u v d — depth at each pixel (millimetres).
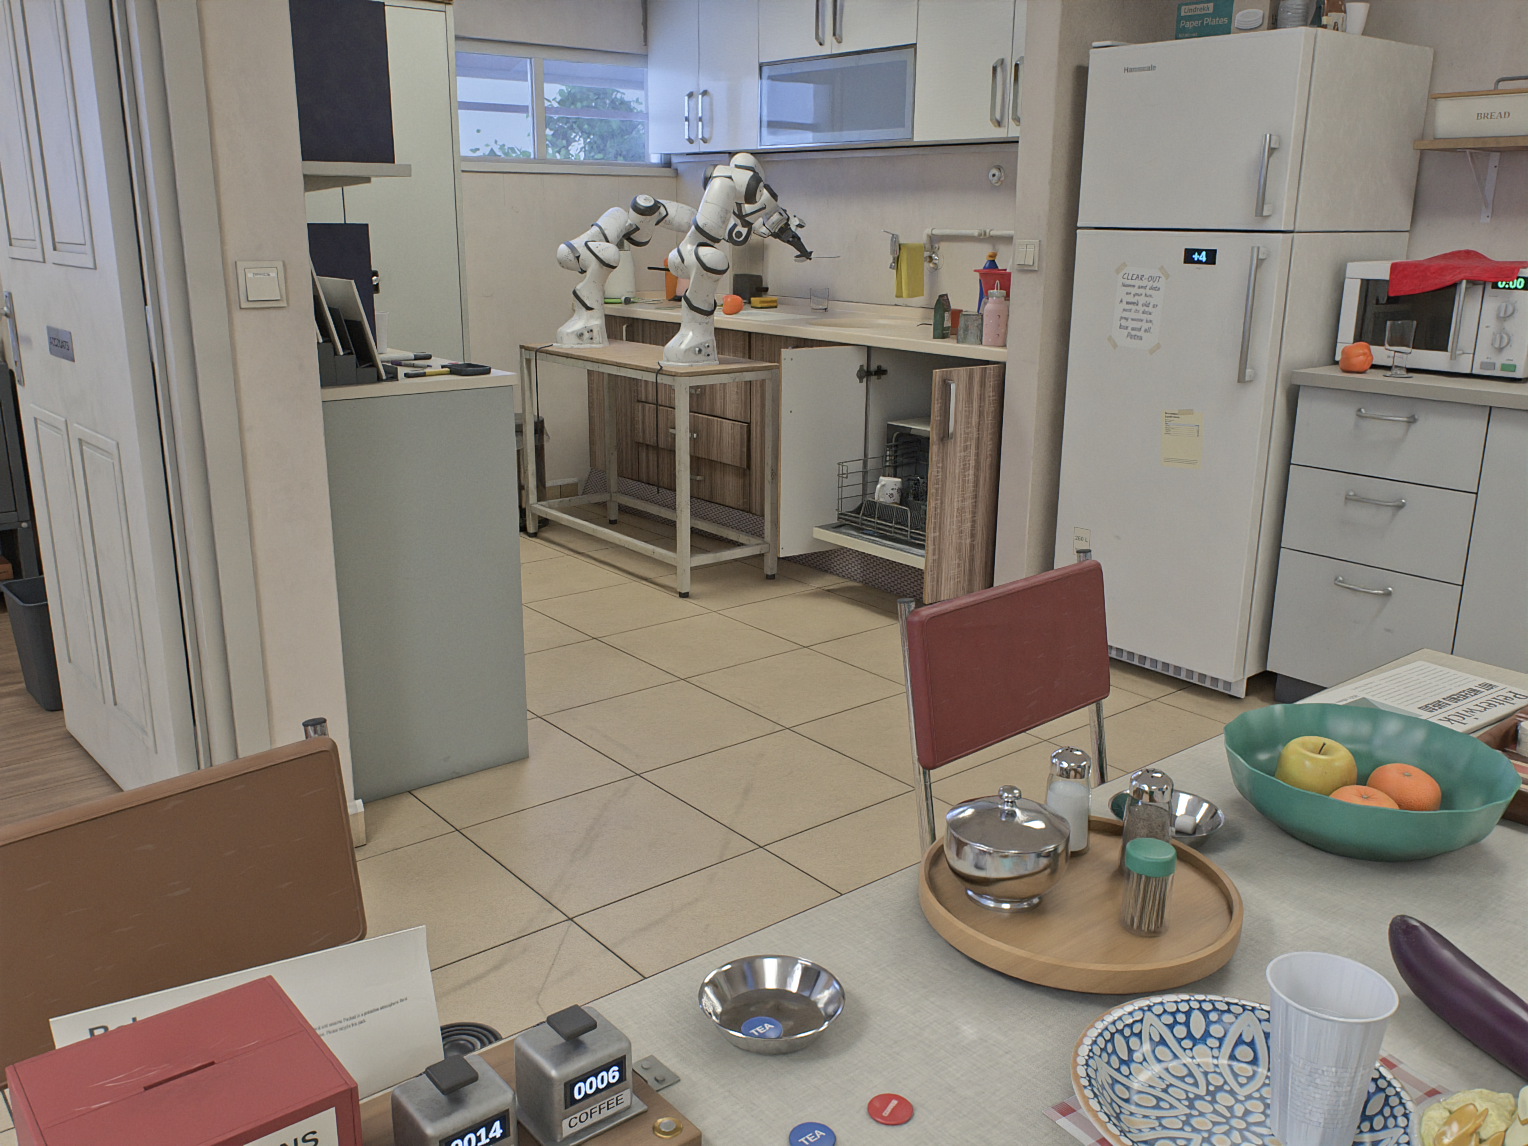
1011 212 4632
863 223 5212
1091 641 1791
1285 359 3279
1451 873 1101
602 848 2698
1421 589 3125
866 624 4176
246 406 2370
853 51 4748
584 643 3971
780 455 4339
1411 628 3159
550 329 5678
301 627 2524
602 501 5813
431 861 2638
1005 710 1671
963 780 3036
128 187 2289
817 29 4811
